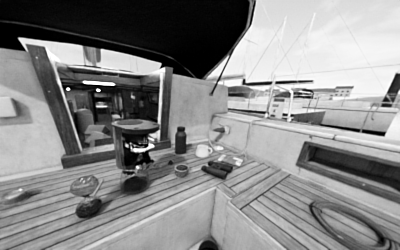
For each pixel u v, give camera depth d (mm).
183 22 932
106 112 8730
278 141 877
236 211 529
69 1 767
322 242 409
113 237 411
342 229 454
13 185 608
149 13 854
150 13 854
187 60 1531
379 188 562
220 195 626
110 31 1134
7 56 591
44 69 636
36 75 653
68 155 777
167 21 932
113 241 413
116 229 427
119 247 432
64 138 747
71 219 455
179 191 607
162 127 1065
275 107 2310
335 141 665
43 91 653
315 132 732
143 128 450
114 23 994
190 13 835
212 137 1388
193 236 656
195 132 1325
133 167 528
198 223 649
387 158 545
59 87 685
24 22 1006
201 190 619
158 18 902
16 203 507
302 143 773
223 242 648
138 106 3821
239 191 621
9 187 595
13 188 590
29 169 731
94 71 1289
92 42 1332
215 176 733
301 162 768
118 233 421
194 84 1167
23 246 371
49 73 648
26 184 618
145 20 934
